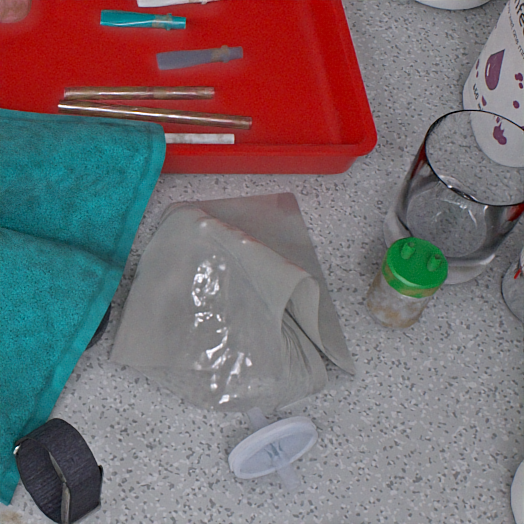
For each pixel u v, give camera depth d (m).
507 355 0.941
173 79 1.049
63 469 0.791
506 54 0.984
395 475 0.884
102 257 0.941
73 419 0.886
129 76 1.047
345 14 1.107
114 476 0.866
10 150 0.936
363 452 0.891
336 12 1.050
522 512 0.857
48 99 1.027
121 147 0.955
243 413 0.899
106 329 0.925
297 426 0.838
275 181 1.007
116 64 1.052
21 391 0.873
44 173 0.940
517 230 1.001
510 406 0.919
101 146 0.953
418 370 0.929
